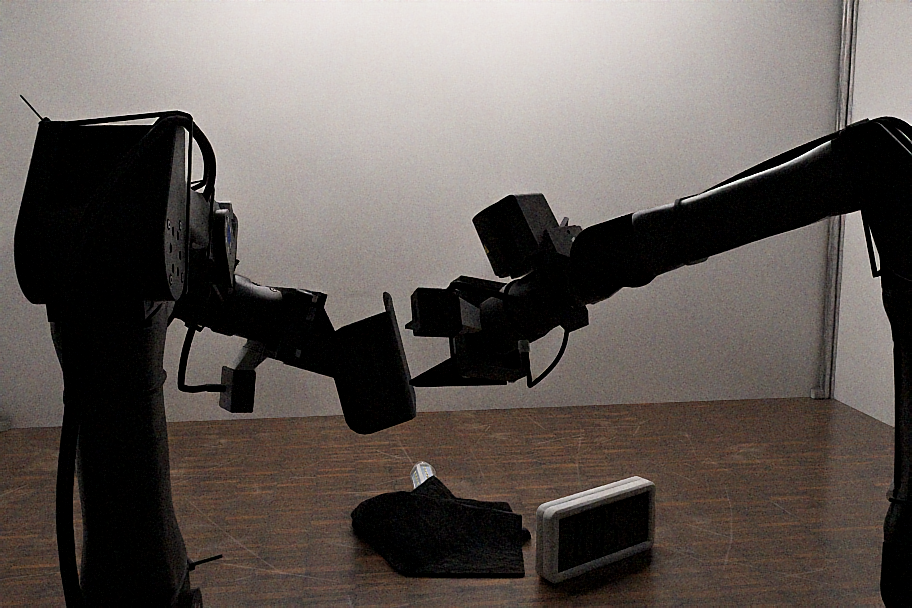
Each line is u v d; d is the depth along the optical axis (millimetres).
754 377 1699
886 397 1534
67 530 541
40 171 537
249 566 1009
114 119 572
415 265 1590
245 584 965
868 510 1156
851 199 634
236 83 1506
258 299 859
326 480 1283
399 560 1010
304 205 1551
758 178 674
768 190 669
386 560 1019
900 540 646
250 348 871
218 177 1527
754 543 1058
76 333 526
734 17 1585
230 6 1485
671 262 720
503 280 1613
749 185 677
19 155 1484
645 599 925
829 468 1315
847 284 1647
